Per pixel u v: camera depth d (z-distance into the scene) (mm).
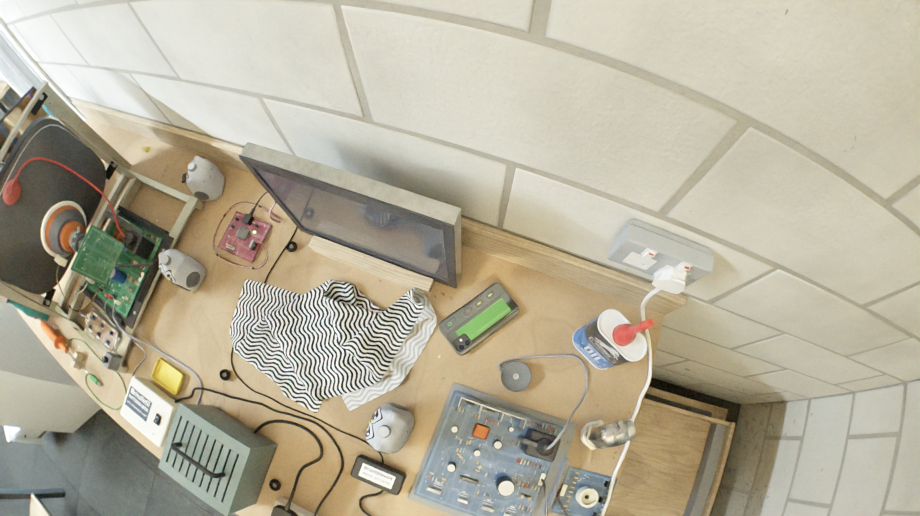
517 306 811
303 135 698
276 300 822
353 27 410
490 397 755
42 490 1055
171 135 894
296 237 874
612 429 637
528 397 758
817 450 897
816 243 420
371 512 675
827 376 812
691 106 345
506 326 808
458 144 564
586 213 607
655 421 1343
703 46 280
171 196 904
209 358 774
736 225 474
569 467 707
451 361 783
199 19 456
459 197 712
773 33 232
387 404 694
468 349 781
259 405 743
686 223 521
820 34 206
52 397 1079
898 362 562
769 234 455
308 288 833
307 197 651
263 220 890
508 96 439
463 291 833
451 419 734
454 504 675
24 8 467
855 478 673
